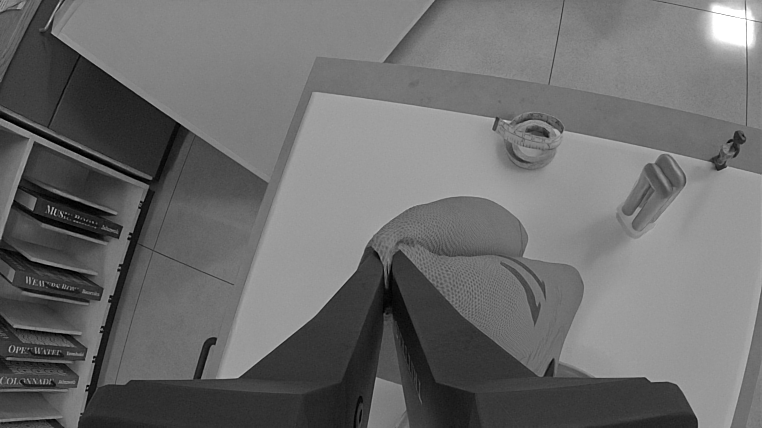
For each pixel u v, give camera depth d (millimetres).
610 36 1284
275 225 545
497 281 179
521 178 464
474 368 73
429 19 1512
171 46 1022
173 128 1655
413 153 511
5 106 1050
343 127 550
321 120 564
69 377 1457
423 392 81
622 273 406
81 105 1282
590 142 449
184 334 1499
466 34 1449
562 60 1317
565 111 466
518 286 196
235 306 534
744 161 386
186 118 1125
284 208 547
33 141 1171
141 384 50
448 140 502
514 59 1370
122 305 1632
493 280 175
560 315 277
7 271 1244
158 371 1497
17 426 1310
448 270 147
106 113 1375
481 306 167
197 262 1558
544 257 435
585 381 53
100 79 1323
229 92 1162
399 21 1359
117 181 1677
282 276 524
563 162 453
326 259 511
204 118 1154
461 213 180
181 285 1557
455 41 1456
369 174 522
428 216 147
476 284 162
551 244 436
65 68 1198
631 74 1233
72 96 1245
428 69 534
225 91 1154
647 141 429
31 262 1419
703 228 387
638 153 429
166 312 1549
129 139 1484
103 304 1540
